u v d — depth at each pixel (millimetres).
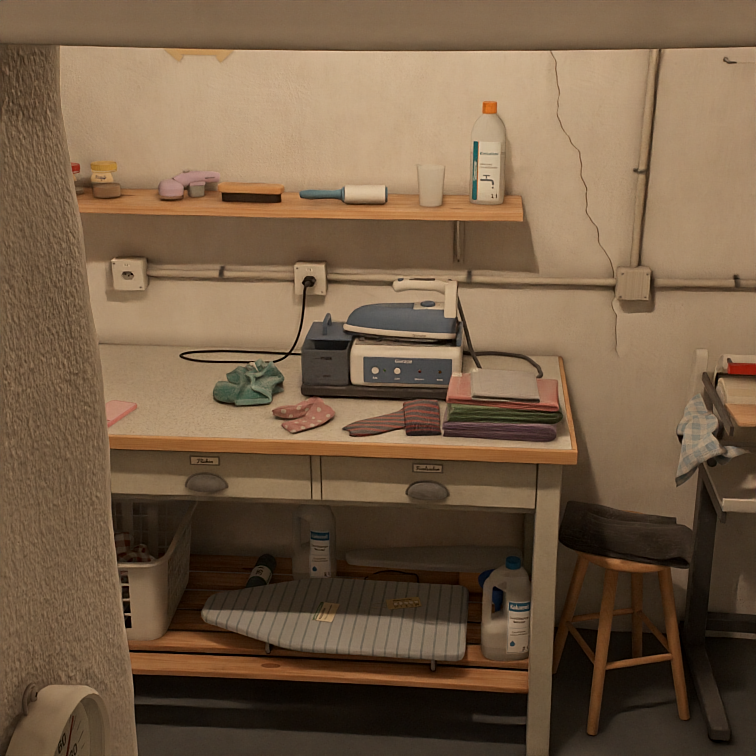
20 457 609
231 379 2748
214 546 3323
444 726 2892
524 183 2838
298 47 287
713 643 3239
